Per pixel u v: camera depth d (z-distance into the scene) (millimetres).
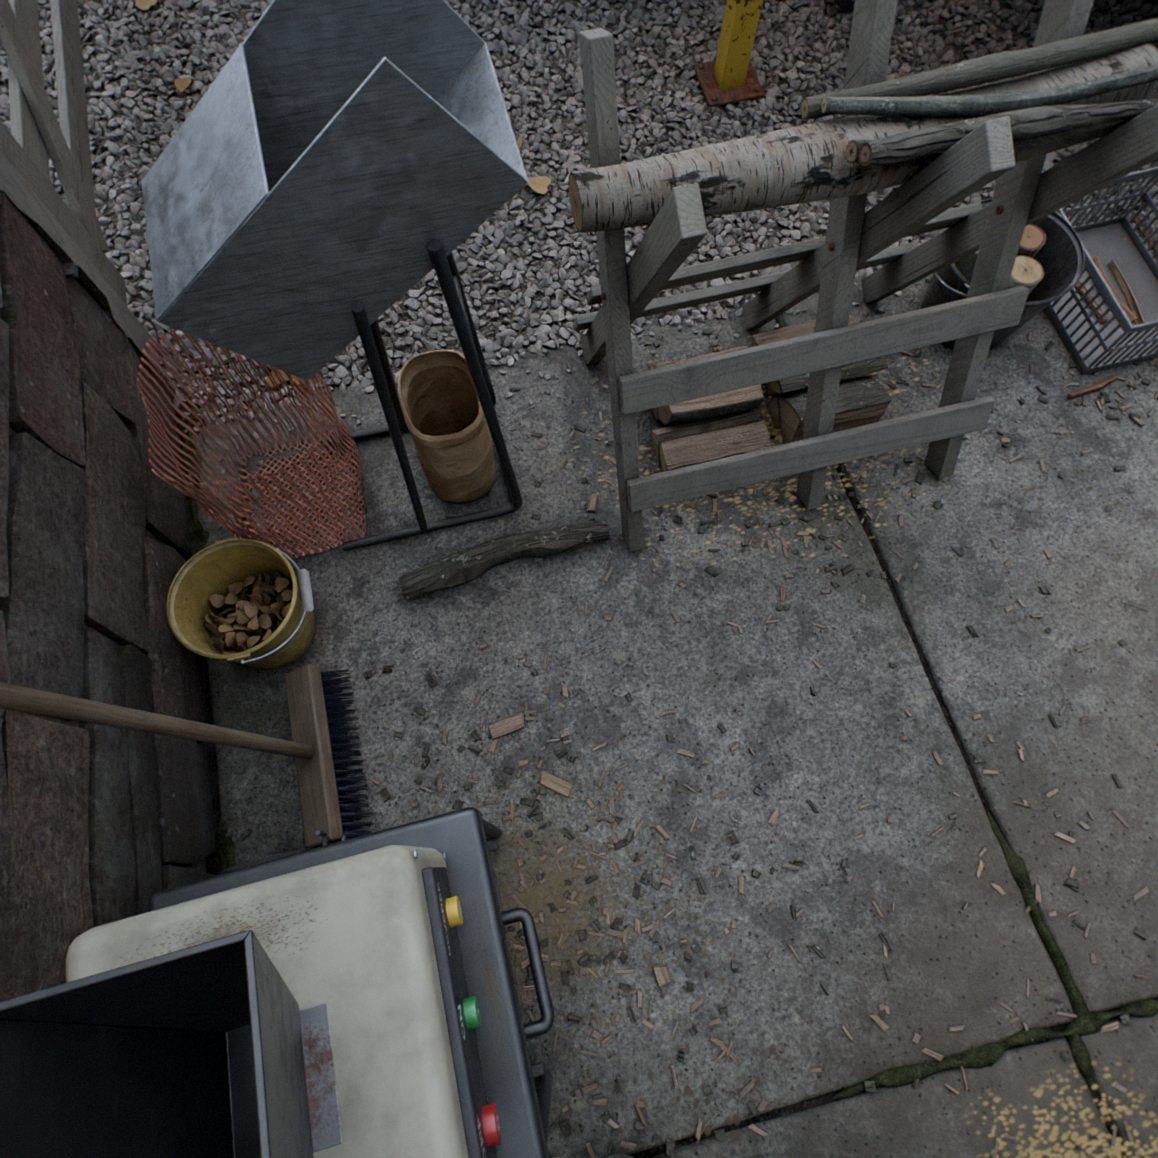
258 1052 515
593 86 1081
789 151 1111
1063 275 1757
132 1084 618
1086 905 1459
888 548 1709
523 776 1535
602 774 1533
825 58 2230
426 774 1536
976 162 1021
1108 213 1971
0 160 1380
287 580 1554
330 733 1522
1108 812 1517
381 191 909
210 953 541
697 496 1583
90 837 1127
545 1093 1220
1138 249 1982
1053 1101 1355
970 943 1435
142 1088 626
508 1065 932
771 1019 1391
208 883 1003
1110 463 1783
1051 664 1618
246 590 1579
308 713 1449
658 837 1497
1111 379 1848
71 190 1730
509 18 2304
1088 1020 1391
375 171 883
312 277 1000
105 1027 610
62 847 1052
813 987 1409
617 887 1465
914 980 1414
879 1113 1345
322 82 1021
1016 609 1660
